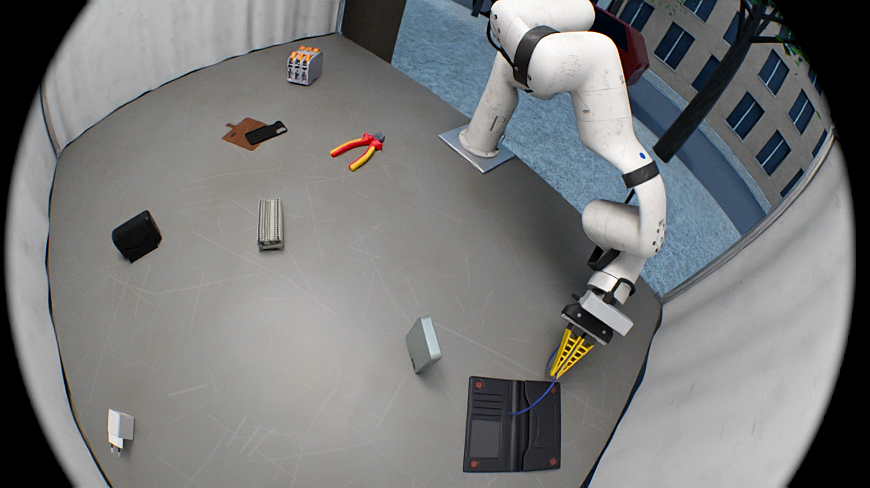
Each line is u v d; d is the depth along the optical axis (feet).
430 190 2.428
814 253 0.750
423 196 2.374
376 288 1.874
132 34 1.553
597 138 1.212
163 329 1.334
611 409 1.816
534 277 2.247
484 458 1.469
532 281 2.222
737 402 0.896
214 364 1.356
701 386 1.290
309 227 1.967
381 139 2.538
